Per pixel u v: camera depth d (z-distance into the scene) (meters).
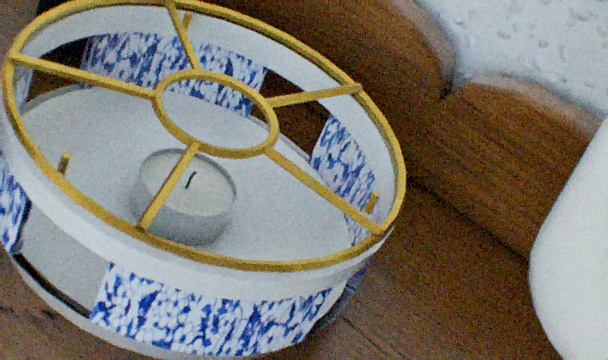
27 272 0.371
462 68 0.493
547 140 0.451
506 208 0.474
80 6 0.405
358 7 0.475
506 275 0.467
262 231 0.420
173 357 0.360
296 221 0.432
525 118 0.453
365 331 0.409
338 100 0.435
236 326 0.349
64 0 0.452
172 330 0.345
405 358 0.406
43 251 0.371
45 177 0.333
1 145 0.352
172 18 0.418
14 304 0.358
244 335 0.353
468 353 0.421
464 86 0.464
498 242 0.484
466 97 0.464
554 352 0.440
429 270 0.451
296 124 0.496
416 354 0.410
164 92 0.458
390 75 0.480
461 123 0.470
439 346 0.418
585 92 0.466
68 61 0.470
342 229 0.433
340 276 0.357
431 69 0.468
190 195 0.401
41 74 0.456
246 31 0.442
